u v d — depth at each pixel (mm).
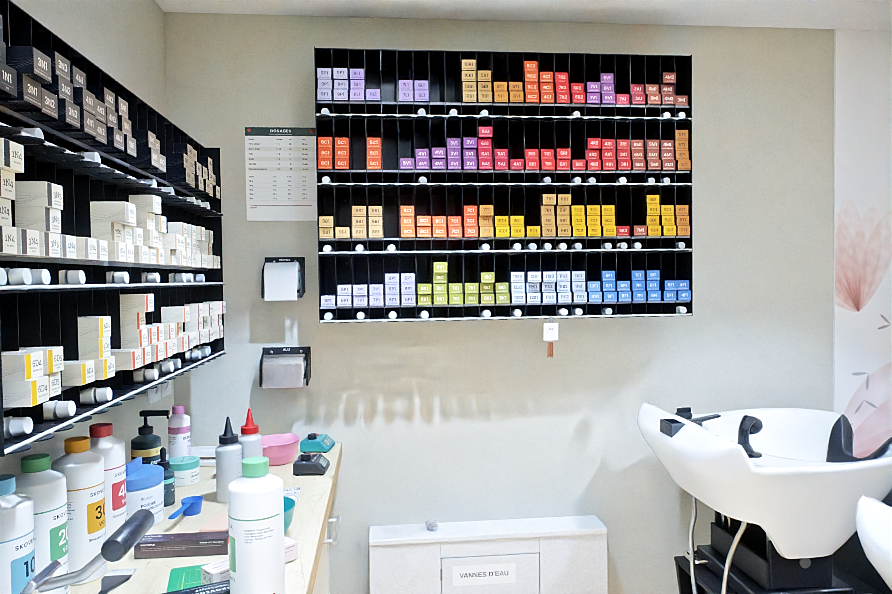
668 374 2114
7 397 817
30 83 825
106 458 1193
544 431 2079
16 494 902
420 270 2024
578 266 1971
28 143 848
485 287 1876
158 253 1329
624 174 1951
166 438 1893
